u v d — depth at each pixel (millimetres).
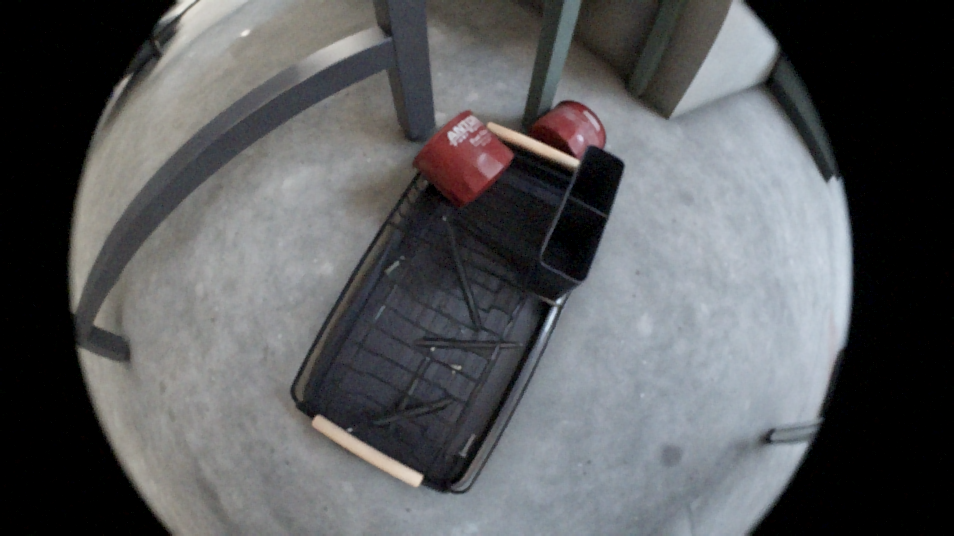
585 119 436
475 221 488
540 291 394
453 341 425
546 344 375
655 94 556
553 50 360
